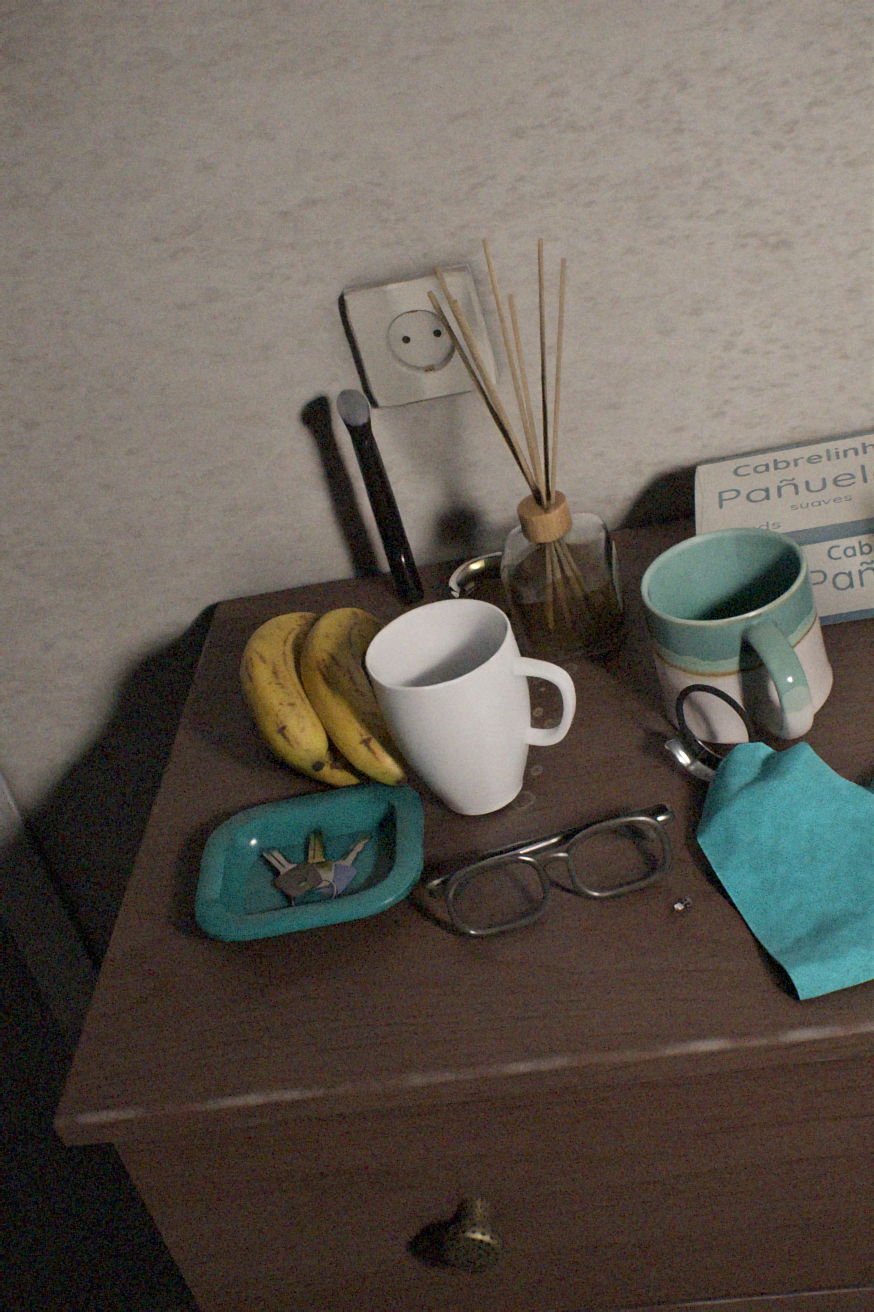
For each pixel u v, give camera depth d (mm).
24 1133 2234
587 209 1186
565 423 1275
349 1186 1016
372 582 1327
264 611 1333
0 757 1490
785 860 972
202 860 1087
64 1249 2073
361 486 1317
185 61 1154
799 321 1217
